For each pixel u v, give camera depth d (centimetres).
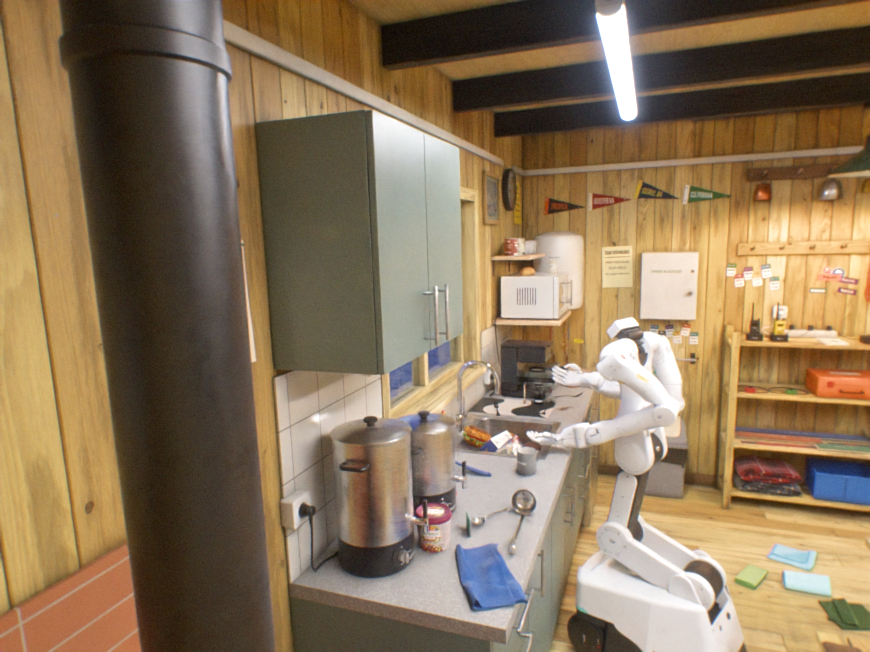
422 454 187.5
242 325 53.9
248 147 138.8
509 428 296.6
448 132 267.8
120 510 107.9
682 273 390.1
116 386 50.0
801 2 159.7
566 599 294.3
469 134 305.2
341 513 161.5
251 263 141.2
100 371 103.0
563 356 443.4
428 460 187.9
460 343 328.0
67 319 96.9
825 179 365.5
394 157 141.2
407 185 149.2
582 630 252.1
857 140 356.3
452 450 193.5
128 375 49.1
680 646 226.8
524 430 293.9
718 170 385.6
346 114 131.7
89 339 100.8
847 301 372.2
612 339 428.3
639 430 226.6
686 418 419.0
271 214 143.2
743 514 376.7
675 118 316.4
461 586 155.8
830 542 340.0
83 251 99.2
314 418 168.4
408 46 200.7
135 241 46.9
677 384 254.1
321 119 134.1
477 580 157.7
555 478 223.5
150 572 52.2
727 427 375.9
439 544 172.7
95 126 45.8
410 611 147.0
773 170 372.8
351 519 159.1
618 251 416.4
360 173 132.9
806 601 286.8
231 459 52.9
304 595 158.6
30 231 90.6
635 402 241.3
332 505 179.8
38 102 91.2
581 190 418.6
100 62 44.7
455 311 189.6
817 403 387.8
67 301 96.8
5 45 86.7
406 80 225.8
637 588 239.6
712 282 398.1
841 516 370.3
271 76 146.2
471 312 327.1
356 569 161.2
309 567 167.1
